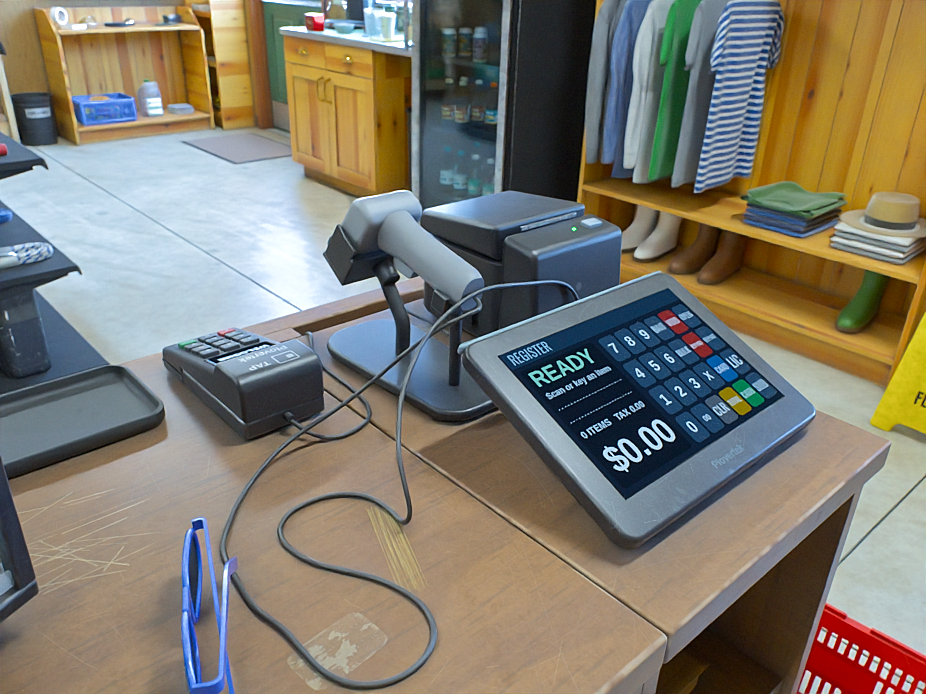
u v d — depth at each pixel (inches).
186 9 235.72
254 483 24.46
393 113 167.83
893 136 110.60
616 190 131.81
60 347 99.88
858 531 78.90
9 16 212.97
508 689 17.83
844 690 57.01
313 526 22.70
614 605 20.25
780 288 125.43
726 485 25.07
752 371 28.20
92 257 142.19
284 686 17.72
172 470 24.94
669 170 123.90
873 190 114.69
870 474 27.24
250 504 23.52
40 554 21.34
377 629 19.30
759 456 25.31
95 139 224.57
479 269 32.39
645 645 19.09
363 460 25.74
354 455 25.98
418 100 146.04
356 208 28.70
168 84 247.23
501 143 132.49
